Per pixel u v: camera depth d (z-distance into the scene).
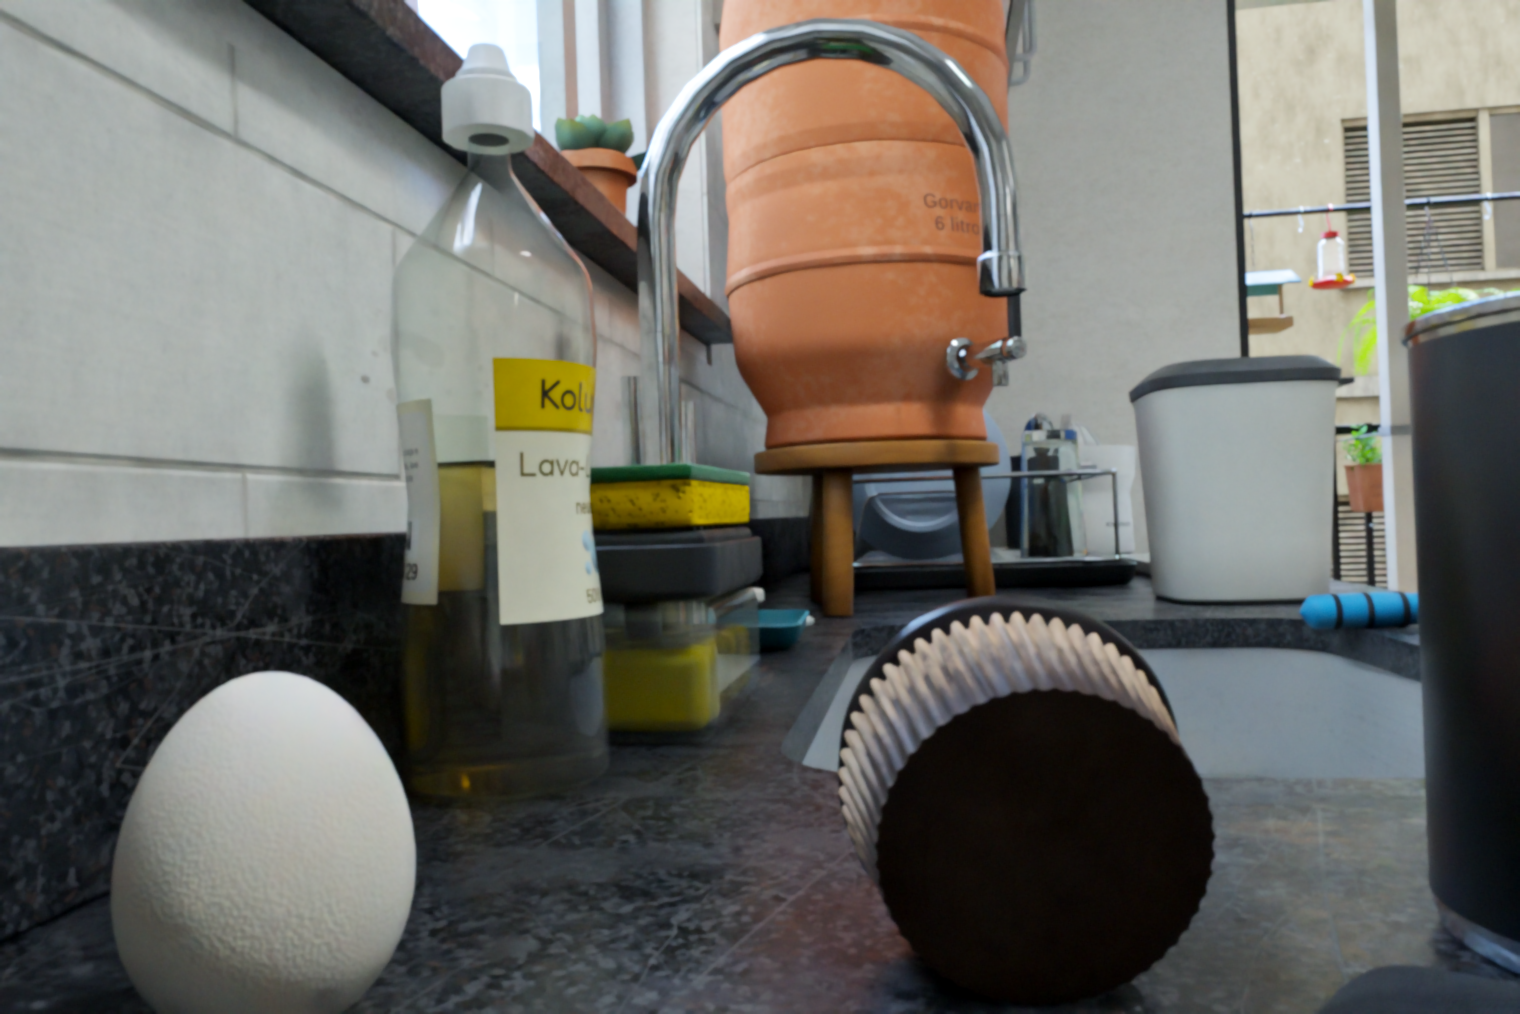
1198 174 1.723
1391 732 0.632
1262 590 0.844
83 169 0.272
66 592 0.239
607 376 0.717
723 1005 0.181
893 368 0.839
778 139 0.854
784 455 0.877
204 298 0.316
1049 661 0.181
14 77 0.252
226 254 0.327
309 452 0.367
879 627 0.784
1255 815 0.280
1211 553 0.850
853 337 0.831
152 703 0.264
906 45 0.555
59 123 0.265
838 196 0.832
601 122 0.731
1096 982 0.176
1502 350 0.180
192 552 0.280
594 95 1.036
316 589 0.336
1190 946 0.199
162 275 0.299
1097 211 1.746
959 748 0.171
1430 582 0.199
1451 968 0.186
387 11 0.378
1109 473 1.112
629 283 0.783
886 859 0.174
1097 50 1.748
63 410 0.263
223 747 0.163
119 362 0.282
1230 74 1.741
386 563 0.380
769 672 0.568
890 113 0.827
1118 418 1.738
